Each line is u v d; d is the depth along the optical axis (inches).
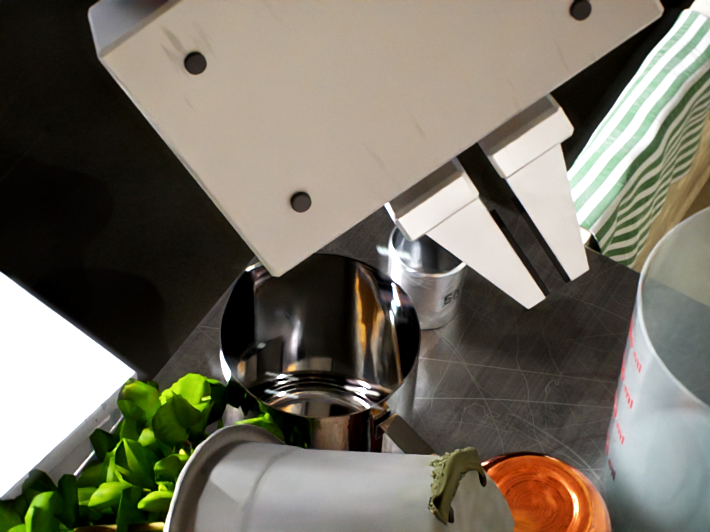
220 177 17.99
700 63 41.77
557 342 32.06
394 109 17.98
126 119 82.33
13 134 81.52
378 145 18.18
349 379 30.78
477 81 18.00
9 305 36.59
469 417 31.02
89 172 80.30
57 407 35.12
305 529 21.78
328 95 17.72
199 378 24.70
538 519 25.25
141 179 80.16
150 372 73.80
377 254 33.14
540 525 25.19
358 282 28.05
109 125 82.06
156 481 23.75
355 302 28.59
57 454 34.76
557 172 19.16
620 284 32.91
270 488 22.45
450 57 17.77
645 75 41.38
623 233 41.23
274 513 22.06
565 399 31.32
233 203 18.20
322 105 17.77
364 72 17.66
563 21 17.82
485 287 32.76
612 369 31.74
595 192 39.25
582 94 84.32
